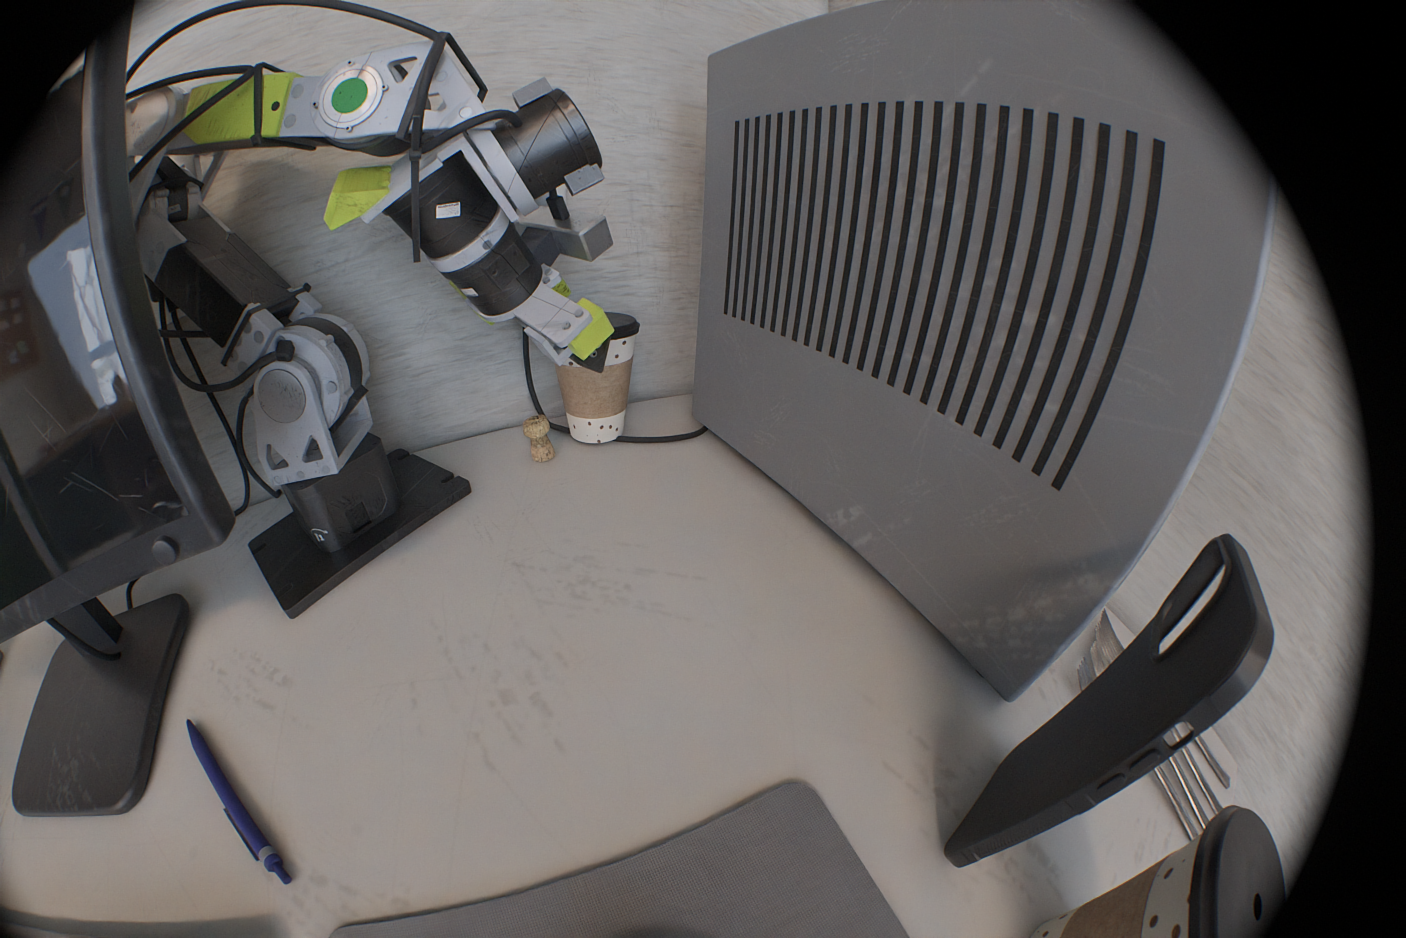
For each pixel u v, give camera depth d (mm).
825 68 136
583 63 232
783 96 171
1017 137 81
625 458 384
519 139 154
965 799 153
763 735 192
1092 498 118
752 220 251
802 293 241
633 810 166
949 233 137
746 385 330
